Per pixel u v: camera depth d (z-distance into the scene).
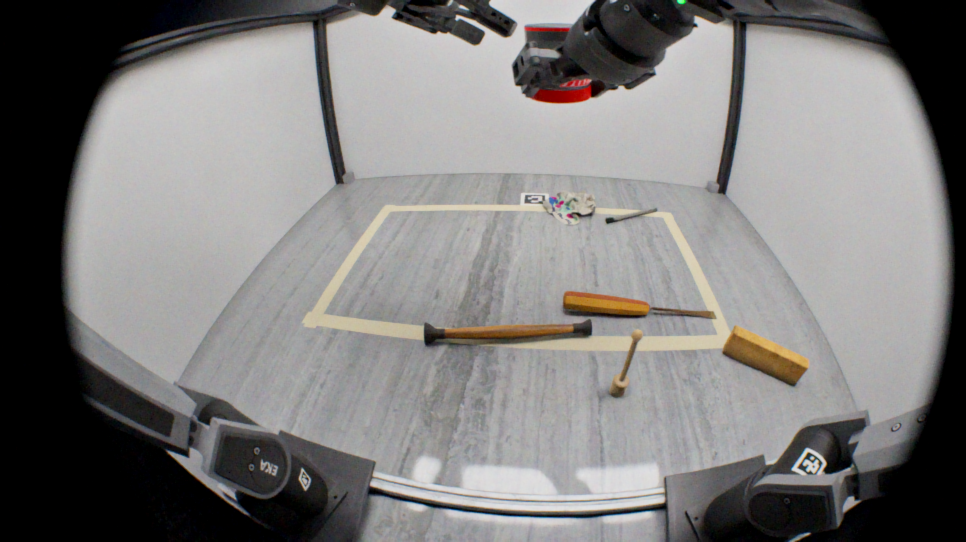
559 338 0.469
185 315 0.395
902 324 0.199
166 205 0.337
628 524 0.253
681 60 0.670
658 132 0.808
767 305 0.488
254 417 0.338
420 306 0.526
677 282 0.552
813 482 0.098
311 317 0.503
